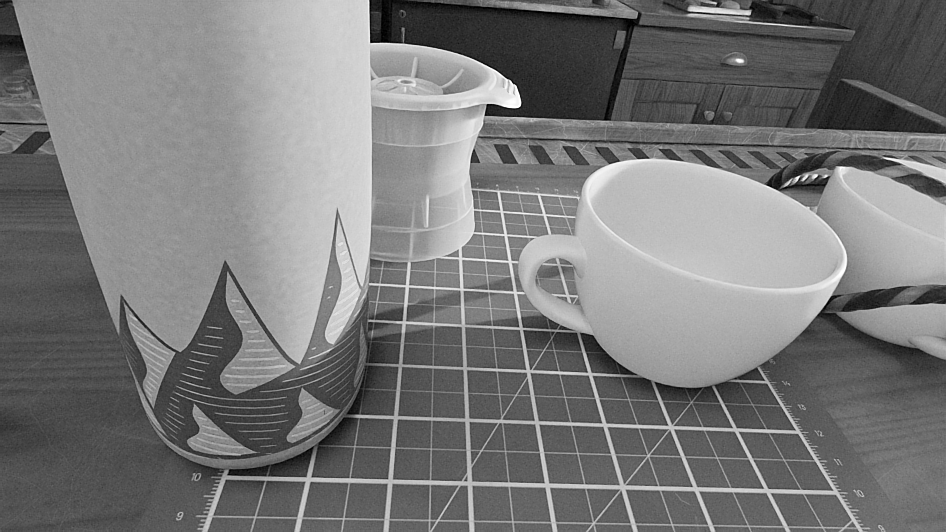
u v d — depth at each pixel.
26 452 0.177
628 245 0.187
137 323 0.138
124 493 0.170
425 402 0.208
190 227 0.119
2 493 0.166
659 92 2.012
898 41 2.436
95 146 0.111
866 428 0.226
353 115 0.134
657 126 0.504
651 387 0.228
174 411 0.154
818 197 0.405
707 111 2.089
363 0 0.129
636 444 0.203
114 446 0.183
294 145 0.119
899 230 0.232
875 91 0.864
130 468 0.177
